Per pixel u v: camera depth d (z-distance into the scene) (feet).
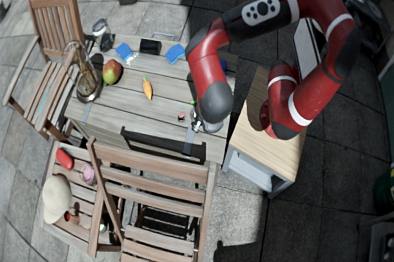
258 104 3.907
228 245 4.368
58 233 2.968
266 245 4.349
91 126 3.557
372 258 3.358
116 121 3.367
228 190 4.790
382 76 5.853
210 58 1.779
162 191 2.288
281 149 3.611
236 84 5.746
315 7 1.528
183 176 2.104
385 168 4.886
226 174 4.916
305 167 4.965
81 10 7.069
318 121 5.412
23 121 5.330
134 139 3.301
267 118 3.685
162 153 3.609
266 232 4.452
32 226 4.205
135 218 4.531
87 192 3.270
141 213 3.960
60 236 2.954
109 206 2.622
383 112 5.613
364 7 5.206
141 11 6.802
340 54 1.414
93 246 2.958
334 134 5.283
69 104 3.484
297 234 4.405
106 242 4.296
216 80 1.776
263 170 4.344
